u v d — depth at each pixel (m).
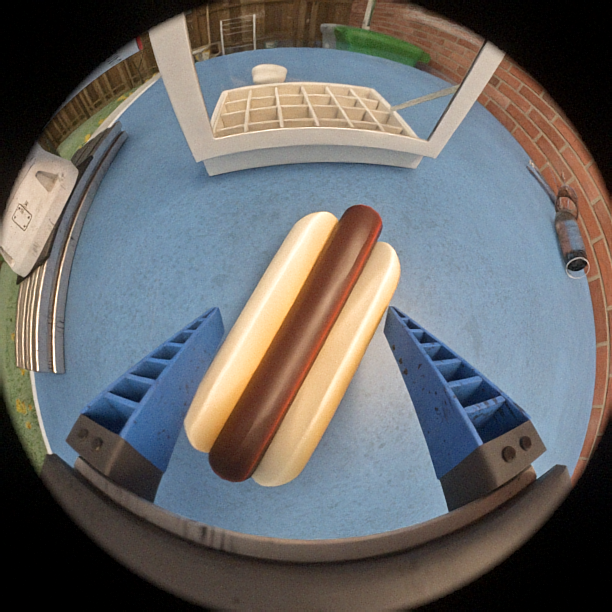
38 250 0.073
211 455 0.069
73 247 0.122
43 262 0.081
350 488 0.107
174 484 0.096
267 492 0.103
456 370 0.059
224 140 0.105
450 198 0.166
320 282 0.093
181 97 0.061
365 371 0.126
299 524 0.097
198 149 0.105
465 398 0.051
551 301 0.158
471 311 0.141
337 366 0.086
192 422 0.069
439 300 0.140
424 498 0.105
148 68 1.474
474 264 0.151
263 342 0.092
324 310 0.092
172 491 0.094
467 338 0.136
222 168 0.145
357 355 0.090
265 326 0.092
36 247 0.069
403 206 0.156
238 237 0.139
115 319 0.119
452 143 0.199
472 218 0.164
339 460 0.112
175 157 0.156
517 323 0.144
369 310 0.090
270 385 0.083
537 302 0.153
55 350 0.092
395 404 0.122
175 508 0.090
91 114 1.603
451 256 0.150
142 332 0.120
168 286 0.128
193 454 0.105
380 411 0.121
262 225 0.142
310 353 0.090
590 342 0.163
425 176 0.170
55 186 0.067
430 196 0.163
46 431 0.071
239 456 0.069
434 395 0.052
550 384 0.133
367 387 0.124
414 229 0.152
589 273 0.225
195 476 0.101
